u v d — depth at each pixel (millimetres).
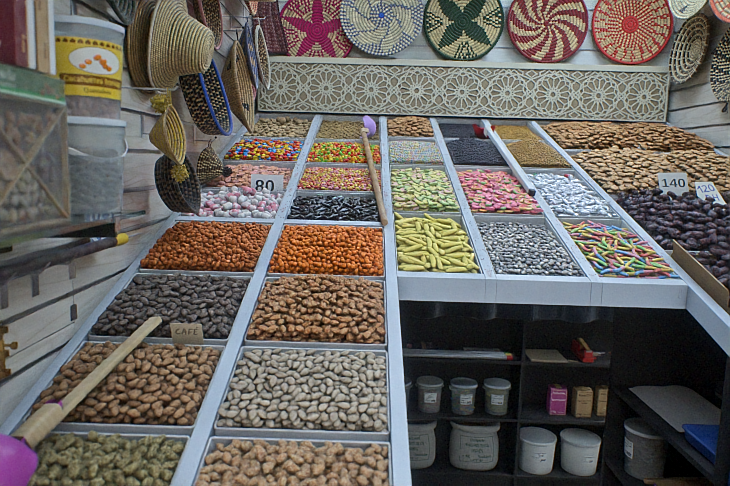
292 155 2537
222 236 1729
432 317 3087
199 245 1679
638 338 2109
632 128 3003
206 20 2136
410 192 2121
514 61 3266
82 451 981
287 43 3158
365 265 1608
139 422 1072
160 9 1541
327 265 1596
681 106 3143
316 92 3222
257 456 983
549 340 3428
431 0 3192
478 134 2890
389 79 3203
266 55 3099
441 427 3504
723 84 2698
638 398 2003
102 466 938
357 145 2683
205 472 970
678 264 1716
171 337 1333
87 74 1010
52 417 992
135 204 1642
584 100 3211
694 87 3022
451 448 3368
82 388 1071
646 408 1921
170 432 1076
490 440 3304
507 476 3297
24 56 805
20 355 1112
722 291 1488
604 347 3430
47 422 981
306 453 990
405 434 1061
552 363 3210
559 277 1612
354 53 3270
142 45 1573
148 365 1149
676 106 3194
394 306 1455
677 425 1787
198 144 2230
